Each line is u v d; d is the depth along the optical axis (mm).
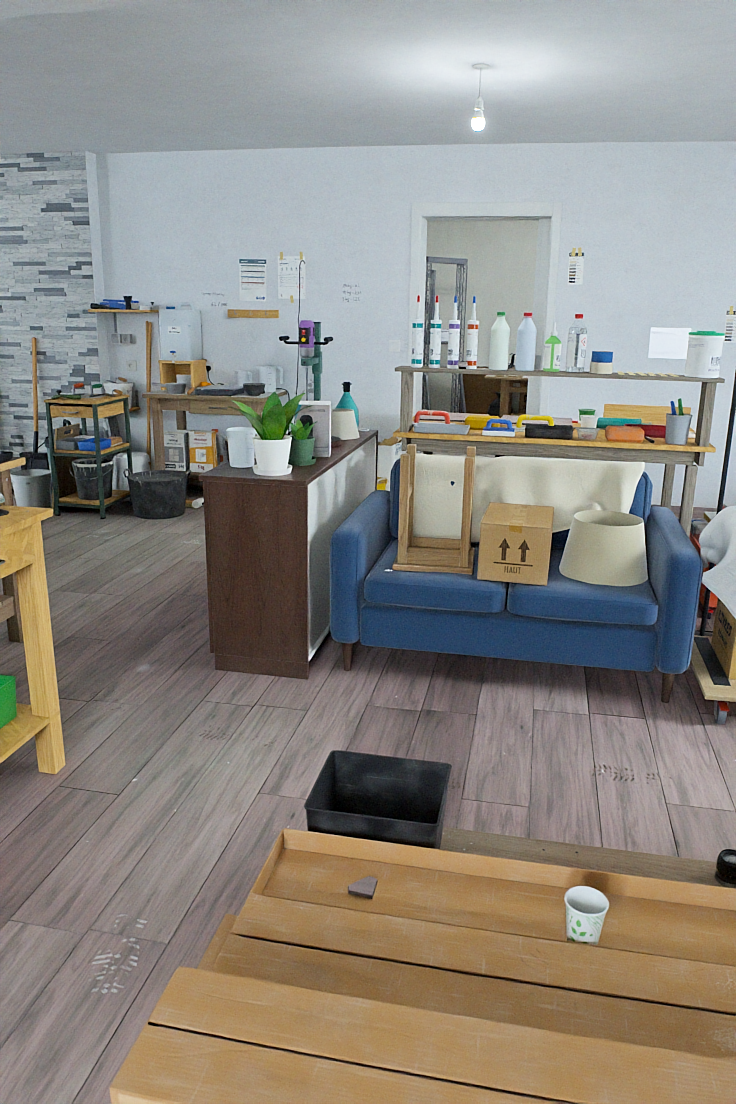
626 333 5728
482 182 5646
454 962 1446
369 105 4562
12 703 2496
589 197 5536
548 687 3250
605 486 3444
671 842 2303
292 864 1782
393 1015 1192
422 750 2773
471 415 4109
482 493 3542
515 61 3691
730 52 3469
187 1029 1173
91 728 2877
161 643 3613
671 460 3740
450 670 3391
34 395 6521
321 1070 1102
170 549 5002
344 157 5781
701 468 5874
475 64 3744
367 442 4152
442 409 11051
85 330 6374
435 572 3202
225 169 5967
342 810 2123
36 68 3882
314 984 1394
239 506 3140
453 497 3566
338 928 1523
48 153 6045
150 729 2879
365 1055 1126
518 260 10341
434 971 1425
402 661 3470
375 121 4956
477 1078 1093
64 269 6277
